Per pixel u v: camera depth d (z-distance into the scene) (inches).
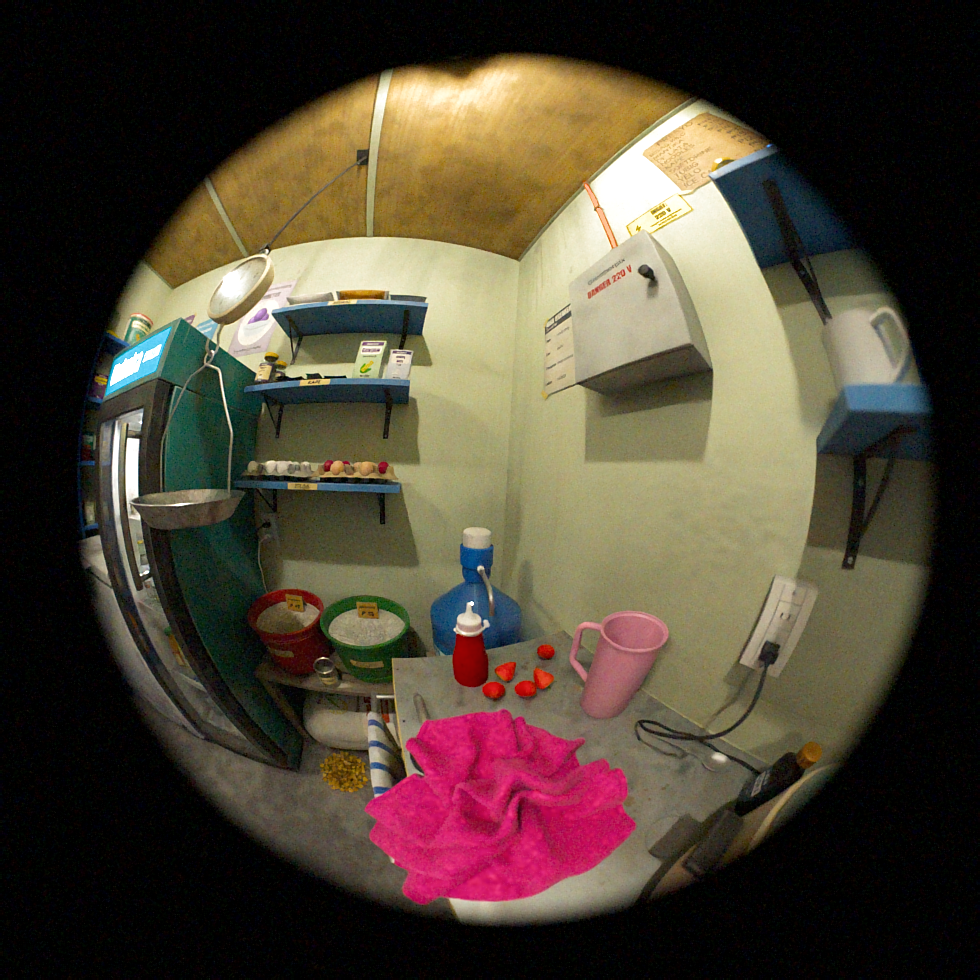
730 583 8.19
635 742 6.67
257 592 17.14
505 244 29.35
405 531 31.64
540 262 27.09
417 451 31.62
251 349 16.10
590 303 14.02
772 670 3.23
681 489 12.27
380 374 23.03
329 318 19.37
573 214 16.87
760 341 5.39
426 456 32.21
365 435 28.25
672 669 10.05
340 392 22.10
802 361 3.27
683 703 7.95
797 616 3.19
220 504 6.59
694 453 11.30
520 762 5.46
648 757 5.13
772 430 6.11
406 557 31.85
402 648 22.05
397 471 30.66
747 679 4.76
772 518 6.26
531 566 29.59
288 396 19.14
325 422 25.34
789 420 4.98
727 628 7.50
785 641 3.29
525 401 32.35
